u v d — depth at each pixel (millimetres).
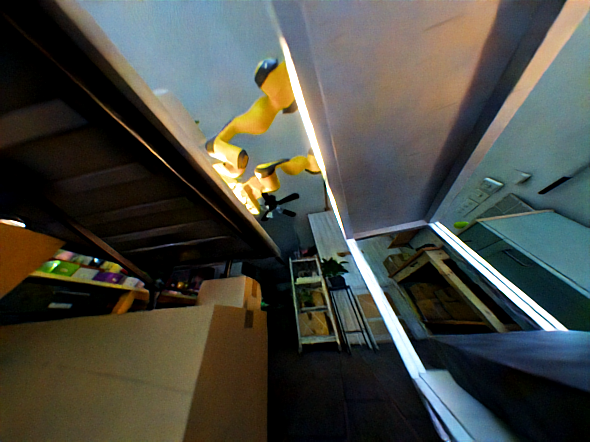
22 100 244
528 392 150
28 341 293
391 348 1446
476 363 219
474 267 534
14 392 237
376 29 231
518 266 791
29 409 219
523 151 931
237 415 265
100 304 1147
